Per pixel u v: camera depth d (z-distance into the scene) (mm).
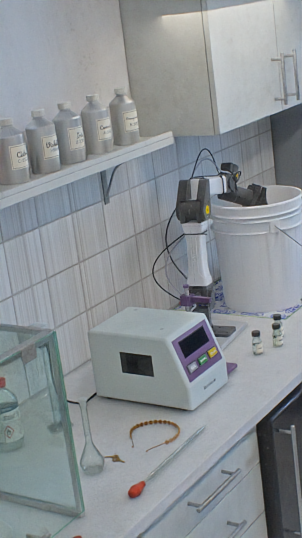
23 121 2584
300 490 2538
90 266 2867
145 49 2911
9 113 2537
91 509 2047
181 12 2807
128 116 2757
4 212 2541
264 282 3063
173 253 3250
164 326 2499
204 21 2777
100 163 2544
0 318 2550
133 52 2938
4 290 2557
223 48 2850
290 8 3208
